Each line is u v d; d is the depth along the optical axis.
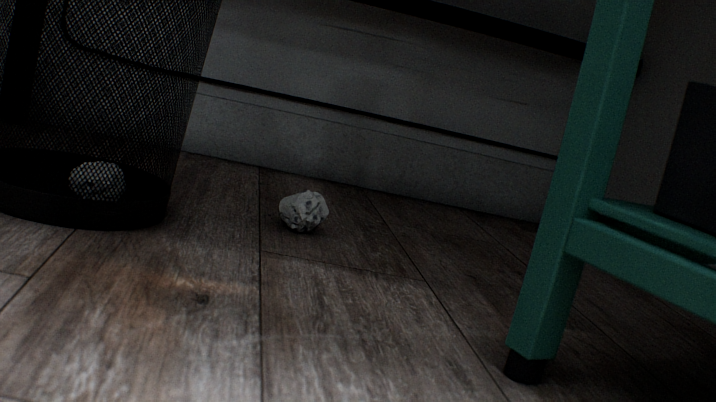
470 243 1.016
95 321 0.480
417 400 0.479
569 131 0.525
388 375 0.510
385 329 0.601
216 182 1.027
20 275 0.524
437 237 1.005
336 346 0.541
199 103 1.201
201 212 0.841
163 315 0.520
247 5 1.190
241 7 1.189
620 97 0.508
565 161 0.526
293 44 1.213
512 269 0.918
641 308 0.866
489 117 1.280
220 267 0.661
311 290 0.657
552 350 0.547
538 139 1.300
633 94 1.226
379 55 1.234
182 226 0.764
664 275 0.443
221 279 0.629
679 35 1.108
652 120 1.151
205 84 1.209
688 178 0.496
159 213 0.745
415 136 1.271
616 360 0.649
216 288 0.604
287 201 0.853
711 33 1.021
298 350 0.517
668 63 1.129
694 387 0.618
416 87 1.253
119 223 0.691
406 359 0.546
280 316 0.575
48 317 0.467
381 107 1.253
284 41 1.210
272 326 0.551
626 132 1.229
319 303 0.627
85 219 0.667
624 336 0.731
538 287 0.536
